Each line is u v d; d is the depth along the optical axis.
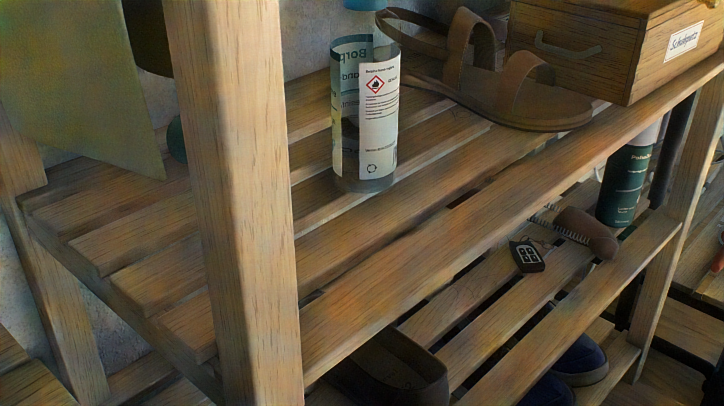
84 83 0.297
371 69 0.450
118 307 0.442
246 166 0.260
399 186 0.523
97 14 0.270
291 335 0.325
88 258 0.442
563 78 0.691
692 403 1.077
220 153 0.253
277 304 0.308
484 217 0.486
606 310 1.268
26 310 0.594
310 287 0.426
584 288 0.804
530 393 0.916
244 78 0.242
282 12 0.683
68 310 0.583
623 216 0.903
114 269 0.446
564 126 0.592
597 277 0.823
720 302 1.038
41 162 0.514
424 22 0.715
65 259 0.485
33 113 0.343
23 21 0.322
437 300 0.784
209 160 0.261
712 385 0.892
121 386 0.670
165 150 0.578
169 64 0.315
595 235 0.875
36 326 0.607
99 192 0.514
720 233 1.155
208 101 0.244
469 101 0.641
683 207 0.919
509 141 0.591
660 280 0.989
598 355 0.977
